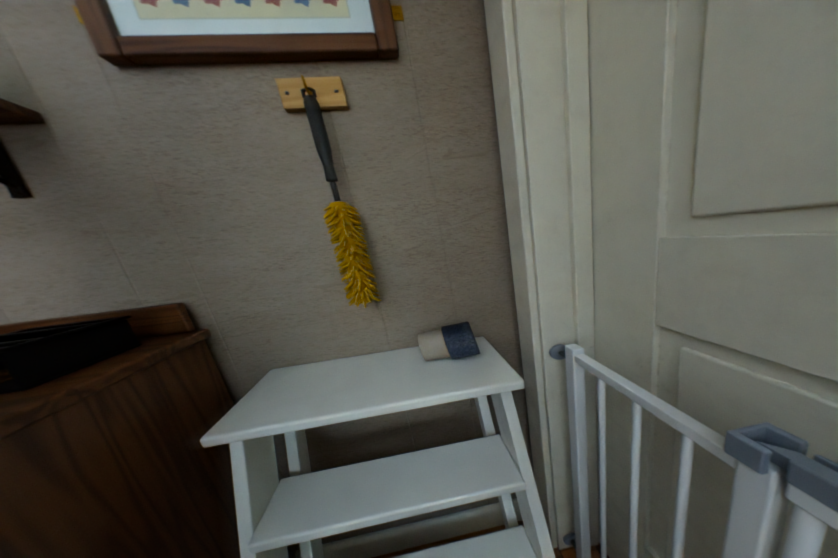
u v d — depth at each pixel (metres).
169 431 0.348
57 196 0.374
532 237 0.405
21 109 0.329
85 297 0.409
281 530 0.315
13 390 0.254
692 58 0.244
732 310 0.248
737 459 0.194
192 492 0.360
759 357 0.236
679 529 0.279
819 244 0.188
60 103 0.351
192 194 0.397
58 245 0.388
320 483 0.374
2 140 0.351
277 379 0.435
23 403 0.229
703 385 0.292
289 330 0.469
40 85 0.344
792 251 0.202
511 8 0.328
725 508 0.298
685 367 0.308
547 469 0.527
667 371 0.338
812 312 0.199
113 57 0.333
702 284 0.269
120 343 0.345
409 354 0.476
